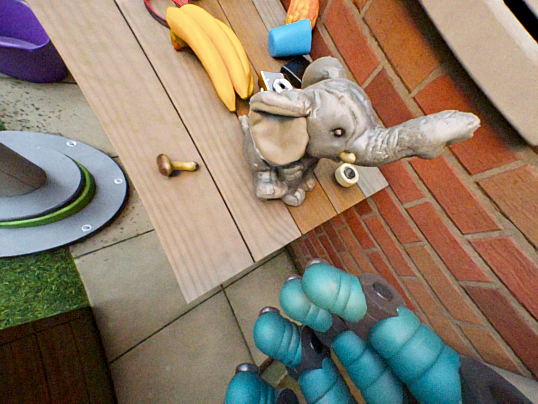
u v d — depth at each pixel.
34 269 0.851
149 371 0.864
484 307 0.509
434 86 0.425
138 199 1.049
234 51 0.366
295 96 0.226
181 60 0.416
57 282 0.857
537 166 0.370
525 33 0.334
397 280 0.669
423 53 0.423
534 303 0.444
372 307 0.057
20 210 0.786
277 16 0.604
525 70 0.326
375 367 0.063
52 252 0.881
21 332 0.567
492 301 0.492
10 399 0.499
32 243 0.836
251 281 1.120
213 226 0.324
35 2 0.347
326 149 0.254
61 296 0.849
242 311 1.054
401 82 0.464
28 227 0.847
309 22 0.502
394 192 0.562
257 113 0.260
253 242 0.341
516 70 0.331
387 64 0.474
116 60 0.362
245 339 1.019
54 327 0.663
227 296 1.050
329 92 0.227
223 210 0.340
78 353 0.716
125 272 0.933
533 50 0.320
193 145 0.361
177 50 0.420
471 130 0.186
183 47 0.420
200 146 0.365
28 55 0.974
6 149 0.707
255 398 0.067
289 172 0.318
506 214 0.416
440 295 0.577
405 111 0.475
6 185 0.744
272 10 0.602
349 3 0.500
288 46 0.509
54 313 0.829
